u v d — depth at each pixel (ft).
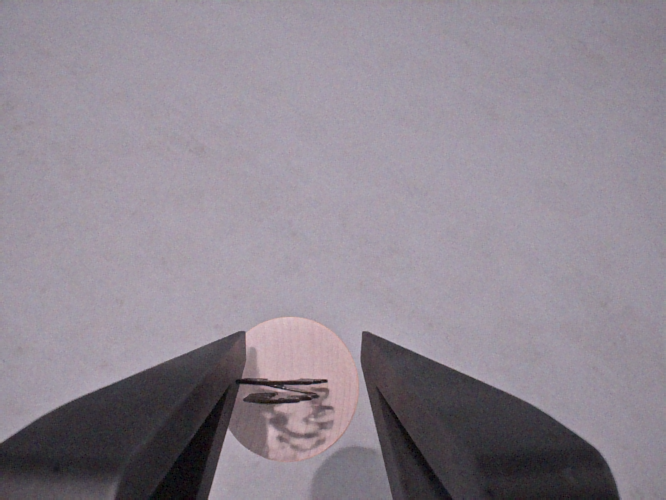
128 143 1.245
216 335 1.030
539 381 1.037
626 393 1.040
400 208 1.216
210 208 1.174
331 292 1.096
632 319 1.122
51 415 0.263
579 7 1.656
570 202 1.266
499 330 1.085
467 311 1.100
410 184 1.253
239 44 1.445
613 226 1.241
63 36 1.405
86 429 0.251
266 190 1.211
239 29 1.475
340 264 1.131
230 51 1.428
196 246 1.124
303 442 0.466
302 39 1.476
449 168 1.288
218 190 1.200
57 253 1.089
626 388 1.045
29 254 1.083
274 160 1.256
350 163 1.270
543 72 1.490
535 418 0.274
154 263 1.096
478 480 0.224
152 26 1.452
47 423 0.254
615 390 1.041
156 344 1.011
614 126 1.406
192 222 1.152
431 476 0.357
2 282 1.048
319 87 1.388
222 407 0.394
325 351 0.485
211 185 1.205
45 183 1.171
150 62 1.383
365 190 1.234
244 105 1.335
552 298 1.132
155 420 0.266
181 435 0.295
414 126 1.347
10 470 0.216
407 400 0.328
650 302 1.147
